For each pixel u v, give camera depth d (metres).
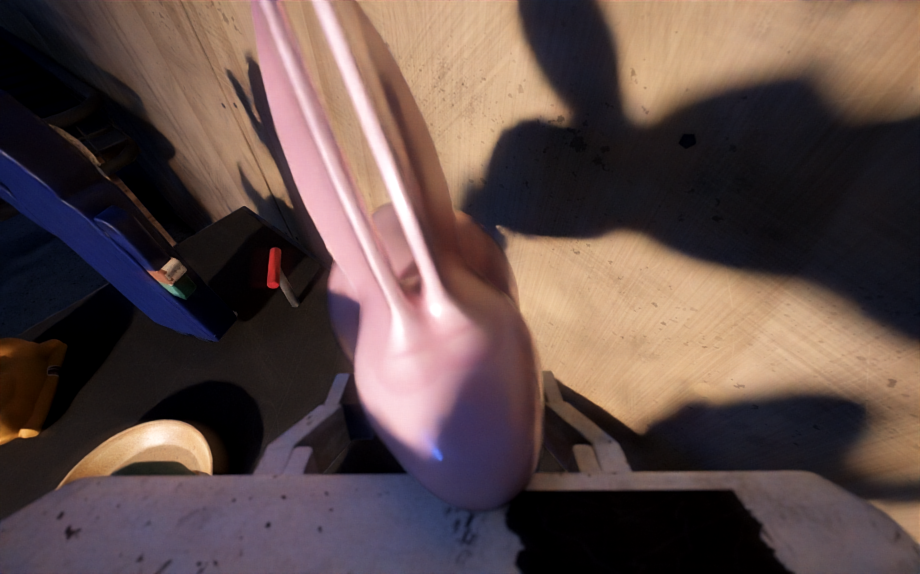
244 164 0.696
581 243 0.301
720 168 0.205
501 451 0.070
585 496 0.082
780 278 0.221
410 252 0.114
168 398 0.420
